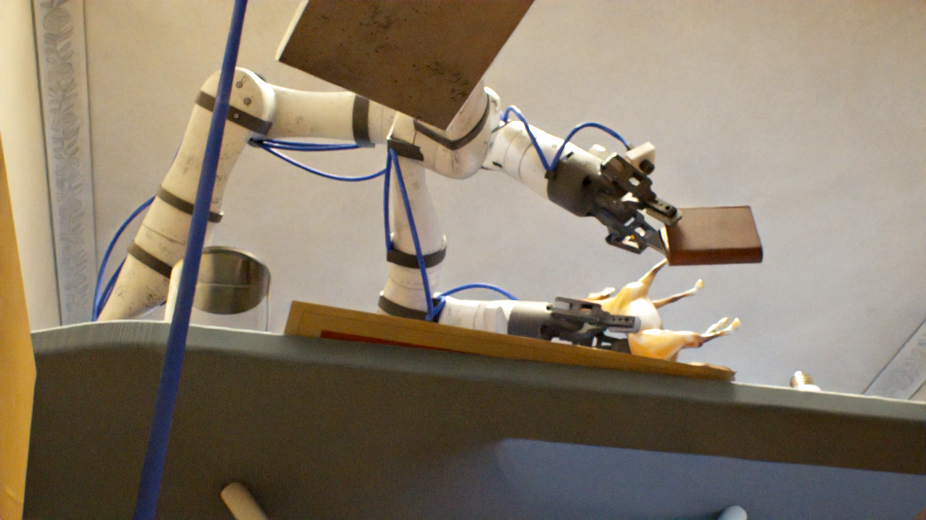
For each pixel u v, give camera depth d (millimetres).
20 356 417
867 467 966
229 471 918
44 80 2382
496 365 849
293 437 883
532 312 1285
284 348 811
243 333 812
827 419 903
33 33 2268
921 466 969
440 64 642
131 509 958
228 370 811
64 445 876
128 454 890
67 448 879
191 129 1292
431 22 619
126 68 2456
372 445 898
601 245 2986
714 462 946
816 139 2726
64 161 2609
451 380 835
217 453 896
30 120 2337
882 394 3565
